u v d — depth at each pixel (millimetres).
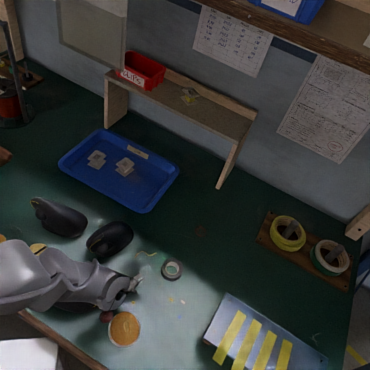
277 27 561
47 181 950
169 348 723
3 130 1046
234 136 911
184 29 939
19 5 1188
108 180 994
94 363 677
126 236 841
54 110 1154
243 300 830
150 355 707
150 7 948
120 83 974
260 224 1000
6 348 707
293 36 557
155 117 1206
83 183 971
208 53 948
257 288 859
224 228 964
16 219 853
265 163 1094
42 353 713
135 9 975
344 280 911
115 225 821
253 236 966
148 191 996
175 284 822
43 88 1221
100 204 934
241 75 942
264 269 900
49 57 1280
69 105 1187
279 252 930
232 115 975
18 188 916
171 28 957
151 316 760
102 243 784
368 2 671
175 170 1037
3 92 999
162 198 992
